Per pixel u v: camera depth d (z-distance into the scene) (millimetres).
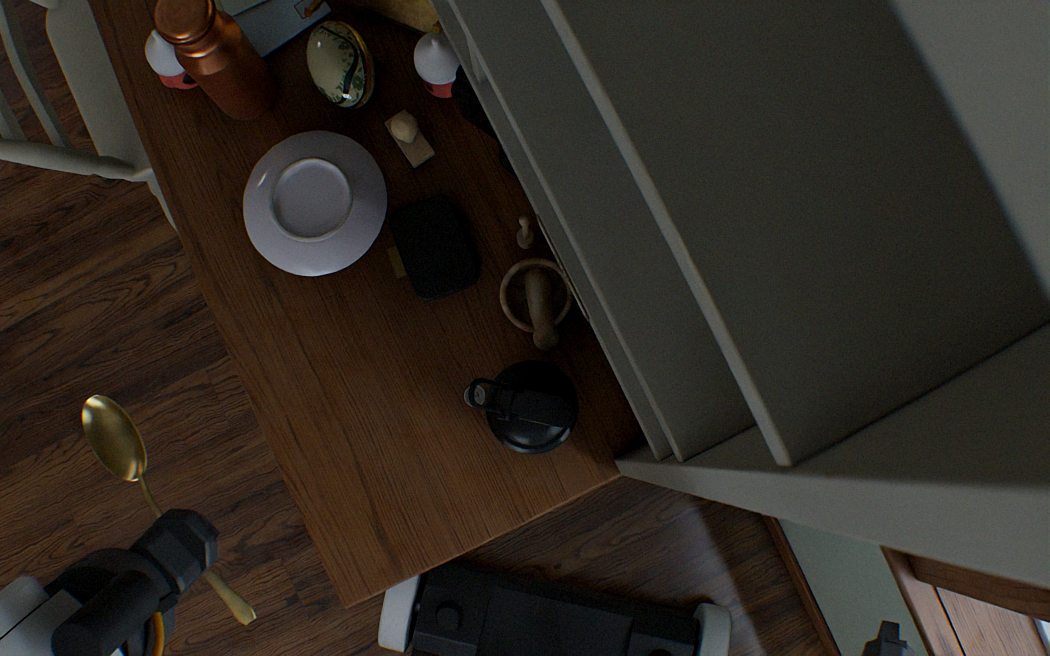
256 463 1985
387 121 1255
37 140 2084
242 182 1270
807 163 335
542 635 1743
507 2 633
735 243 332
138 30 1301
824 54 339
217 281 1256
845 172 334
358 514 1216
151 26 1301
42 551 1975
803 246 332
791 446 324
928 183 333
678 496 1953
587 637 1740
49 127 1418
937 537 204
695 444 596
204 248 1261
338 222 1203
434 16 1236
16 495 1991
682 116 338
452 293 1240
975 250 330
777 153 336
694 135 337
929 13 81
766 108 338
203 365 2012
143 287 2036
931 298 328
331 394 1234
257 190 1217
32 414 2011
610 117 345
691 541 1942
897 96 337
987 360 322
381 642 1785
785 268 331
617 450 1216
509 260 1248
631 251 612
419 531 1211
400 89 1279
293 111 1280
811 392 326
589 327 1235
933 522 203
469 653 1739
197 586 1959
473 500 1214
